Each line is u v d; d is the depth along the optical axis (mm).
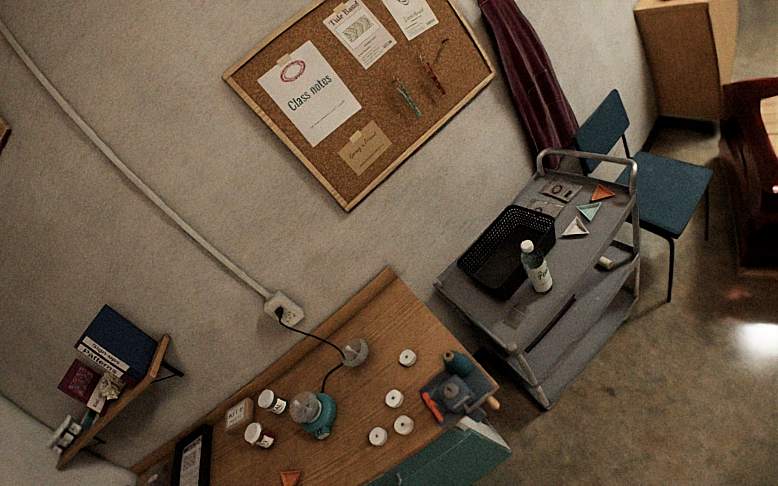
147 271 814
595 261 630
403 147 887
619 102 897
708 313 629
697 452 368
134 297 826
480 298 841
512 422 1027
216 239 843
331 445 671
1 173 585
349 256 971
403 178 933
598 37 966
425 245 1035
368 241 971
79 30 550
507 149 1005
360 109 819
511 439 971
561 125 995
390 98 829
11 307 700
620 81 1083
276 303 908
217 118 741
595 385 874
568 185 858
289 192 856
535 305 690
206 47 673
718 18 603
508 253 875
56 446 836
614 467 588
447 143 934
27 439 728
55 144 627
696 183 658
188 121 723
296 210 878
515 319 706
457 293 920
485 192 1035
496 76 902
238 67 697
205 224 821
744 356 400
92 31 565
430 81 841
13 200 622
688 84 936
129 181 725
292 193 859
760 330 378
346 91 792
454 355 571
